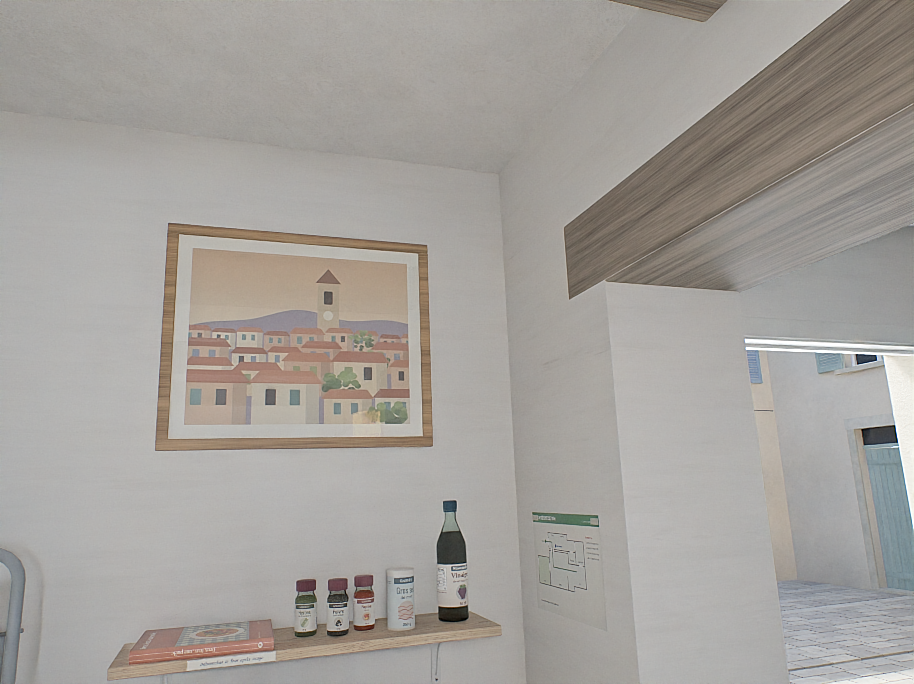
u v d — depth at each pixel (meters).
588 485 1.327
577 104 1.424
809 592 10.050
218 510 1.427
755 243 1.114
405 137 1.627
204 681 1.351
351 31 1.246
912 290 2.271
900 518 9.815
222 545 1.415
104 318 1.434
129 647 1.283
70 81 1.363
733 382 1.343
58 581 1.307
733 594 1.239
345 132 1.595
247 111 1.493
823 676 5.837
